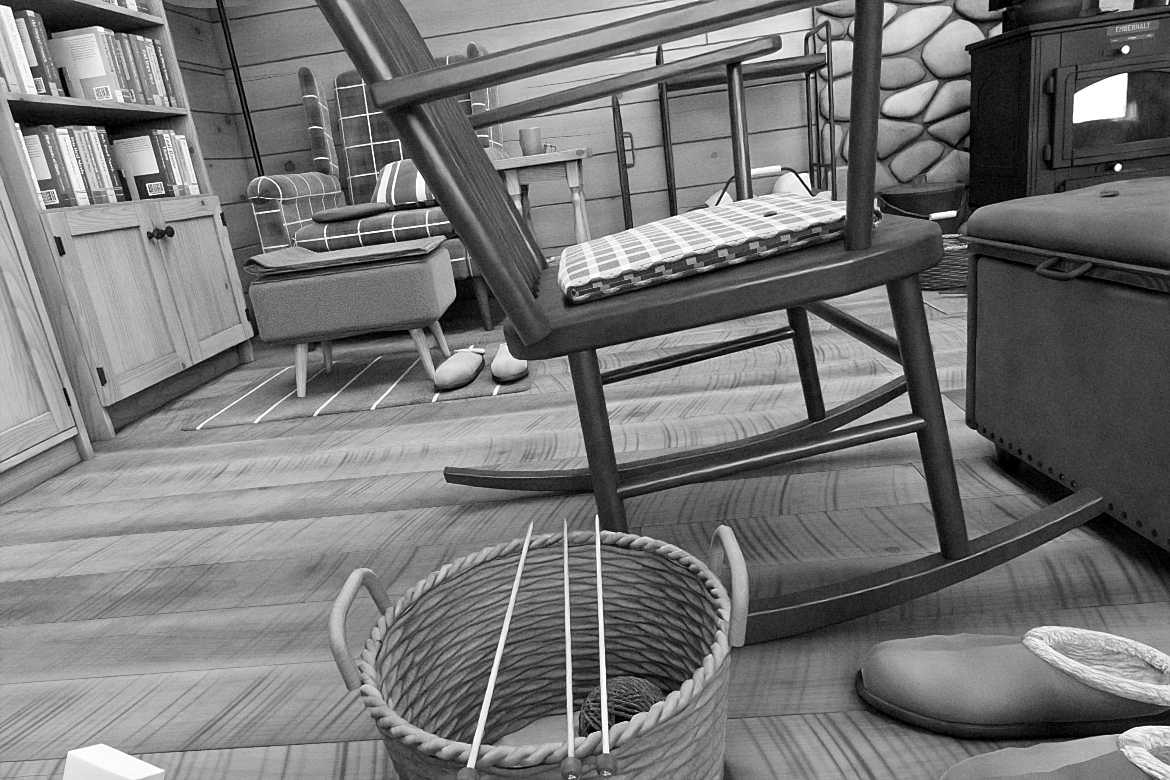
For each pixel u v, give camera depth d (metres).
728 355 2.036
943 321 2.082
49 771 0.815
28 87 1.899
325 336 2.078
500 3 3.166
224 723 0.853
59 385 1.813
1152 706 0.662
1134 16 2.348
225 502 1.491
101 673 0.979
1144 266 0.808
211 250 2.560
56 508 1.581
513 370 2.008
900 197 2.667
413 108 0.700
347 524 1.319
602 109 3.260
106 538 1.397
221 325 2.572
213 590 1.153
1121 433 0.883
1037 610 0.858
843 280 0.742
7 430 1.661
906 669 0.716
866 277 0.745
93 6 2.143
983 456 1.251
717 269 0.825
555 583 0.763
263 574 1.182
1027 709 0.678
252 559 1.237
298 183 2.815
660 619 0.726
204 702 0.894
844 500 1.168
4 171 1.835
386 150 3.194
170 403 2.332
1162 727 0.595
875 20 0.660
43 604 1.181
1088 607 0.851
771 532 1.103
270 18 3.242
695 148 3.283
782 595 0.870
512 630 0.763
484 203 0.896
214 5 3.051
